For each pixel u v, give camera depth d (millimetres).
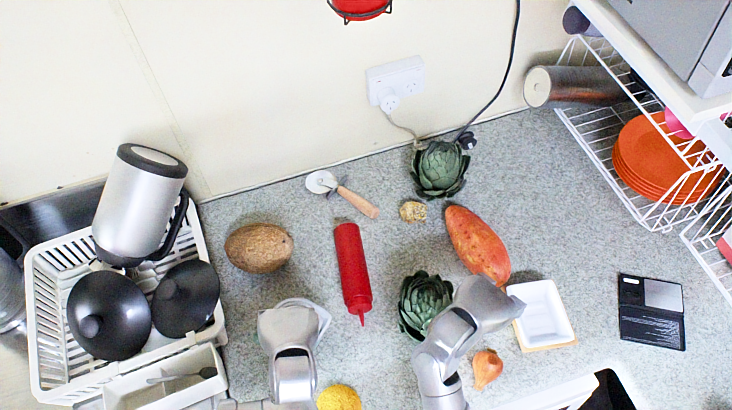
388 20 983
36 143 955
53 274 1091
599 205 1134
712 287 1017
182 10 848
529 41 1138
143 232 971
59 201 1062
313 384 672
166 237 1092
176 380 976
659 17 682
